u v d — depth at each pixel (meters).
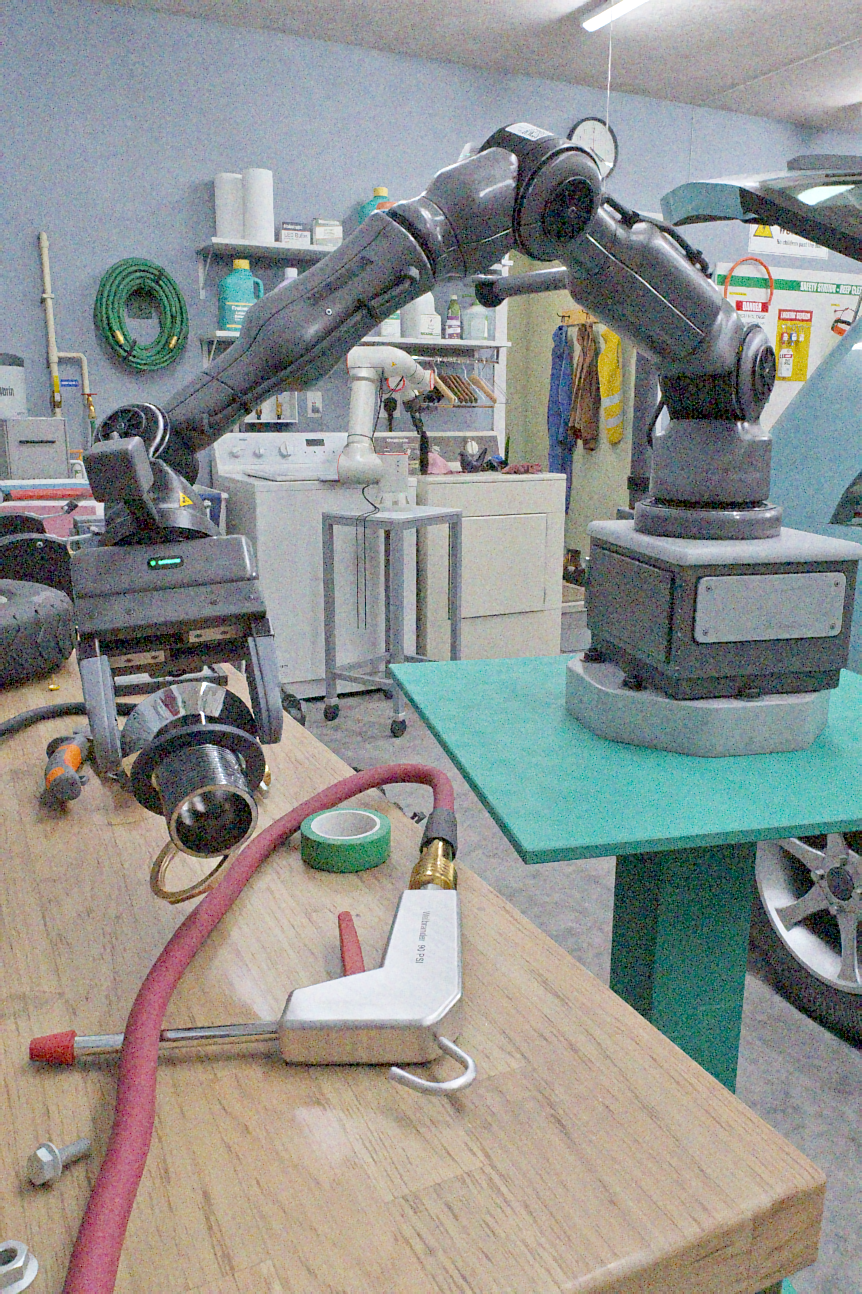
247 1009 0.455
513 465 4.386
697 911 0.948
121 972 0.484
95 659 0.501
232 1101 0.395
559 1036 0.437
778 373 5.827
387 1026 0.409
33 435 2.892
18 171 3.921
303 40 4.289
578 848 0.671
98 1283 0.278
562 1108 0.392
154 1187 0.351
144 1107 0.352
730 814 0.721
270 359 0.583
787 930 2.078
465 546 4.250
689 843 0.691
